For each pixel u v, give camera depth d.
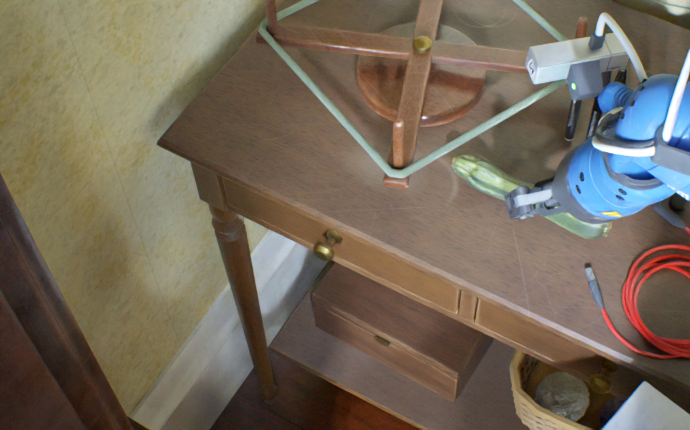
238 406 1.723
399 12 1.238
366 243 1.055
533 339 1.069
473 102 1.136
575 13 1.228
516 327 1.069
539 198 0.940
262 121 1.146
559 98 1.149
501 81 1.167
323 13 1.242
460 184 1.084
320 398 1.726
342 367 1.554
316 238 1.161
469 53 1.127
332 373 1.549
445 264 1.027
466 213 1.062
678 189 0.714
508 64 1.116
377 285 1.521
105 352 1.319
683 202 1.041
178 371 1.521
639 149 0.694
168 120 1.225
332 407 1.715
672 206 1.053
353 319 1.498
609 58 0.891
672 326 0.974
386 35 1.193
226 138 1.133
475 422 1.492
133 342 1.379
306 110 1.152
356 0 1.253
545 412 1.370
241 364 1.707
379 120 1.140
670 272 1.010
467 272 1.021
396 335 1.471
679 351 0.951
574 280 1.010
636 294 0.992
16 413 0.713
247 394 1.735
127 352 1.375
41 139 1.016
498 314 1.069
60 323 0.753
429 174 1.093
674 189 0.719
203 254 1.463
